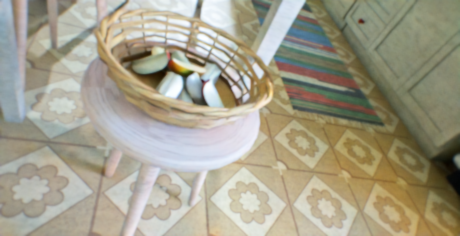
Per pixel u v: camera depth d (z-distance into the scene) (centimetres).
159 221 82.4
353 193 117.6
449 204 134.9
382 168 135.2
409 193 130.1
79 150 88.0
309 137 131.3
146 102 41.4
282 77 156.6
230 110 41.0
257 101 45.8
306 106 146.4
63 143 87.8
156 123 45.3
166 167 42.5
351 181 121.9
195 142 45.6
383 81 187.3
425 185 138.1
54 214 74.6
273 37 75.5
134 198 54.8
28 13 119.2
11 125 86.1
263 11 205.1
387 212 117.4
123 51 49.2
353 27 212.8
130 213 57.6
